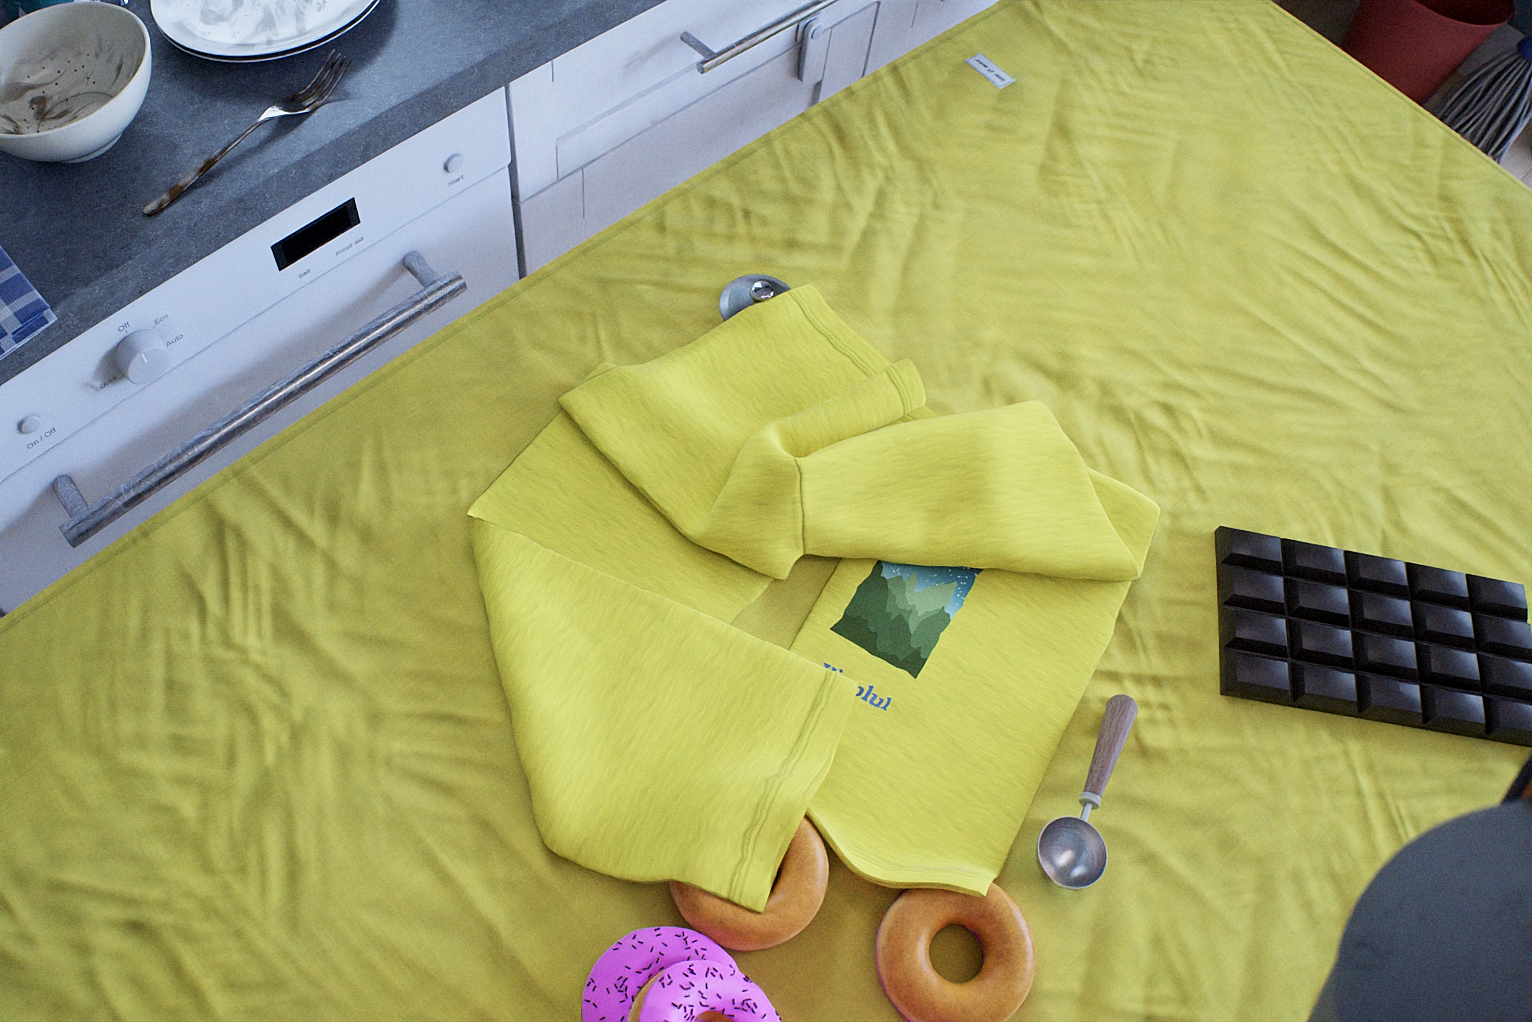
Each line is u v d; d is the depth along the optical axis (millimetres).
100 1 907
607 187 1163
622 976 695
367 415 928
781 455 842
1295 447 923
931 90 1116
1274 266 1018
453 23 906
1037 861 742
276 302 949
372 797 782
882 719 808
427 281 1016
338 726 806
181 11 894
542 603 834
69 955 724
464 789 786
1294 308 995
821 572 866
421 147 933
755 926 711
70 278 781
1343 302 1000
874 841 765
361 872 758
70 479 923
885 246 1017
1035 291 996
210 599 850
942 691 817
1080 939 737
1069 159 1075
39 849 758
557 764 777
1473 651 825
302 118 854
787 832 736
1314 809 777
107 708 808
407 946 735
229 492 893
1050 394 944
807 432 887
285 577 860
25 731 798
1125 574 843
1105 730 787
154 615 843
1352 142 1103
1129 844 768
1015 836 769
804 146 1074
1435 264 1026
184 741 798
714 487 880
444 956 732
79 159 833
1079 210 1043
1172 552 875
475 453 912
